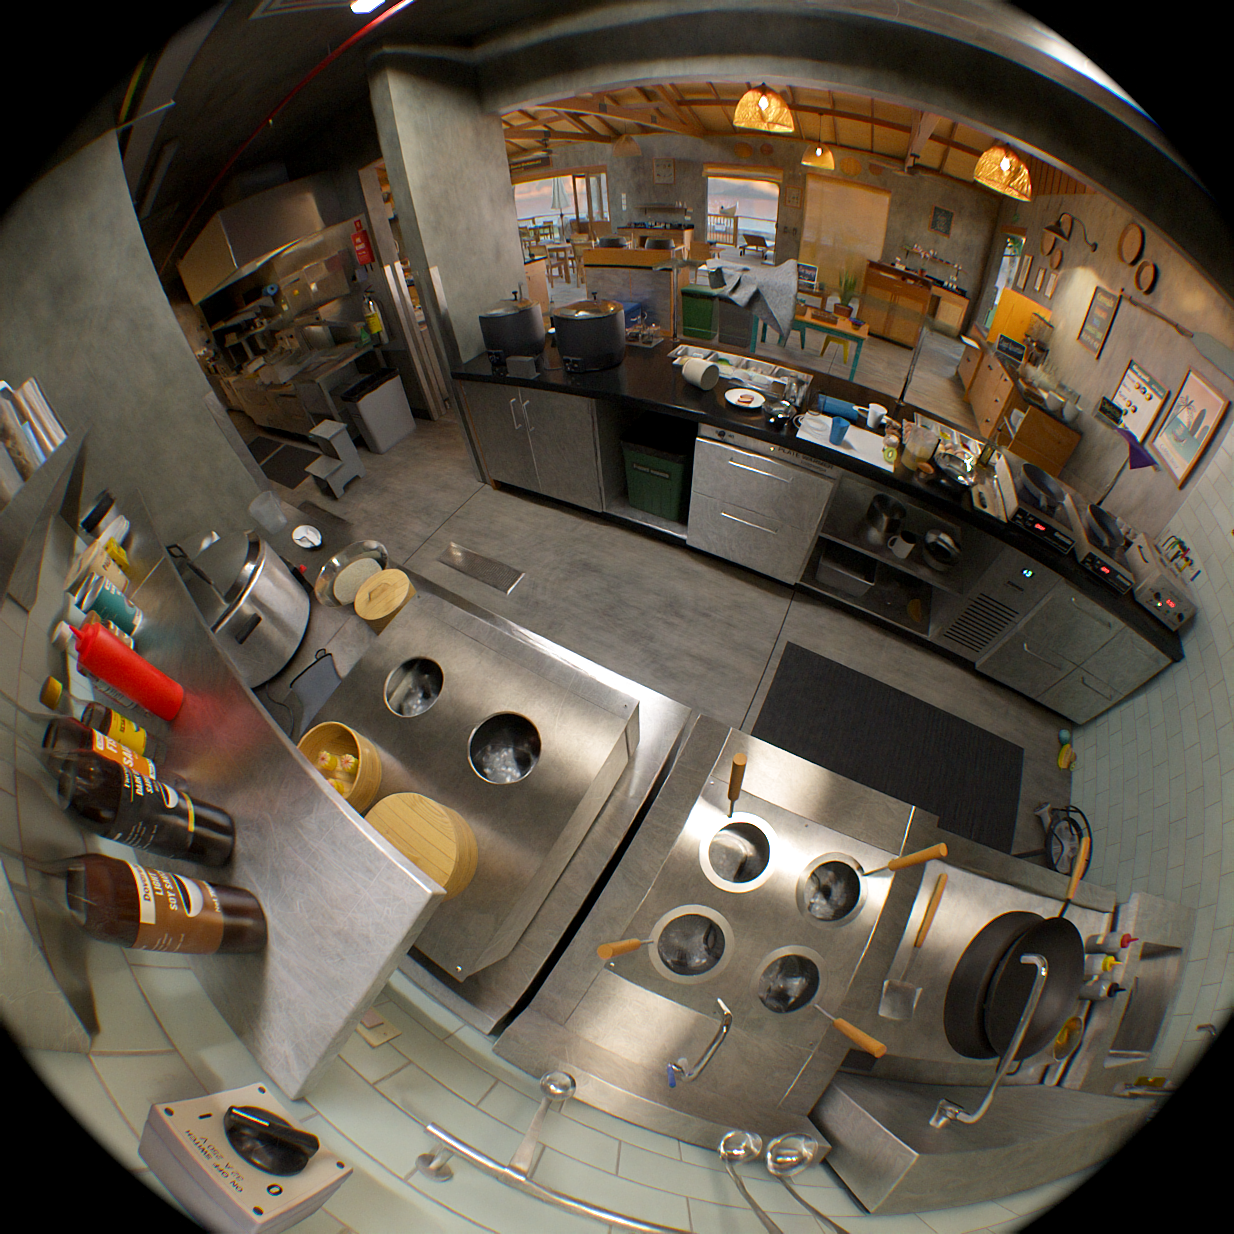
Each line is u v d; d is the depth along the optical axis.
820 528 1.703
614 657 1.992
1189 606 0.672
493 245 1.756
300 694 0.928
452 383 2.158
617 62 0.745
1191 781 0.506
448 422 3.400
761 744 0.831
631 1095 0.376
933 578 1.564
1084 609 1.057
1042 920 0.501
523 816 0.564
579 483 2.263
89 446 0.612
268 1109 0.080
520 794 0.582
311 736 0.585
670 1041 0.515
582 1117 0.332
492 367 1.972
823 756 1.645
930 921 0.630
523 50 0.724
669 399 1.622
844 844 0.698
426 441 3.248
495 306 1.773
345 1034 0.199
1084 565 1.012
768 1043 0.490
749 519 1.847
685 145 4.773
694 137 4.447
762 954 0.600
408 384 3.194
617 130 4.813
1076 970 0.360
